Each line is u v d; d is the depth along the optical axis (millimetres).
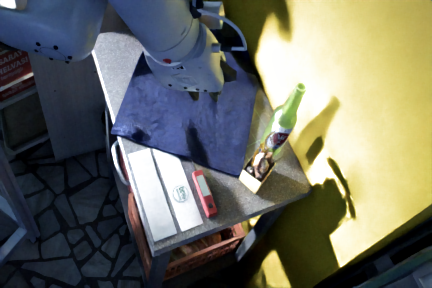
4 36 399
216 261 1515
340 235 975
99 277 1591
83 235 1656
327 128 934
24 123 1659
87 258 1616
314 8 887
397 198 778
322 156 975
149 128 1020
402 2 675
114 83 1069
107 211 1725
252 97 1140
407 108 712
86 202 1724
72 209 1698
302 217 1121
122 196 1559
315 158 1003
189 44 472
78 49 401
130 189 1533
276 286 1375
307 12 912
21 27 381
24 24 378
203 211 947
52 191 1717
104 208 1728
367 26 757
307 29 925
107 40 1134
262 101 1147
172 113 1055
